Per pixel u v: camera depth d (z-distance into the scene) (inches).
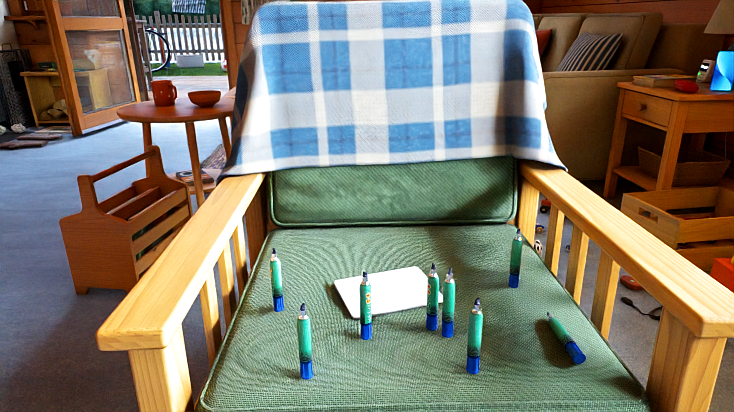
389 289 33.66
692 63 94.98
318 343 28.77
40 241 83.15
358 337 29.23
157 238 69.35
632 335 57.01
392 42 41.93
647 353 54.03
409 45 41.98
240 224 39.90
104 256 64.23
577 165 99.75
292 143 42.60
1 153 137.75
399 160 42.88
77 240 64.00
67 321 61.09
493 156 43.48
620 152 95.67
